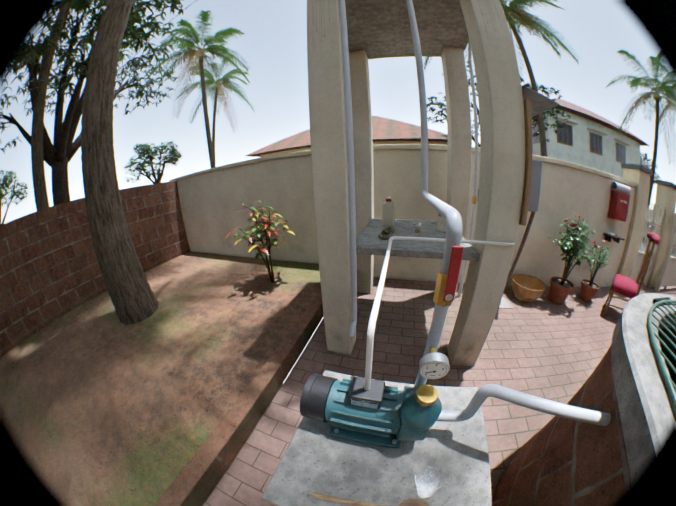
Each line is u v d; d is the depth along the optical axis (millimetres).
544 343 1141
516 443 566
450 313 1742
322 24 720
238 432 721
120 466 312
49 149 1335
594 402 222
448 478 322
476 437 421
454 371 1142
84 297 1557
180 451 539
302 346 1429
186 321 1524
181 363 1081
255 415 864
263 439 786
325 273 1212
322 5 667
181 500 304
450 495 271
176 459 492
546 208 1654
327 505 293
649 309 205
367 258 2056
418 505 264
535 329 1314
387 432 439
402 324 1675
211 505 384
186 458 516
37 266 893
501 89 625
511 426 670
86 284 1605
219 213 2935
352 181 880
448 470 346
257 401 894
